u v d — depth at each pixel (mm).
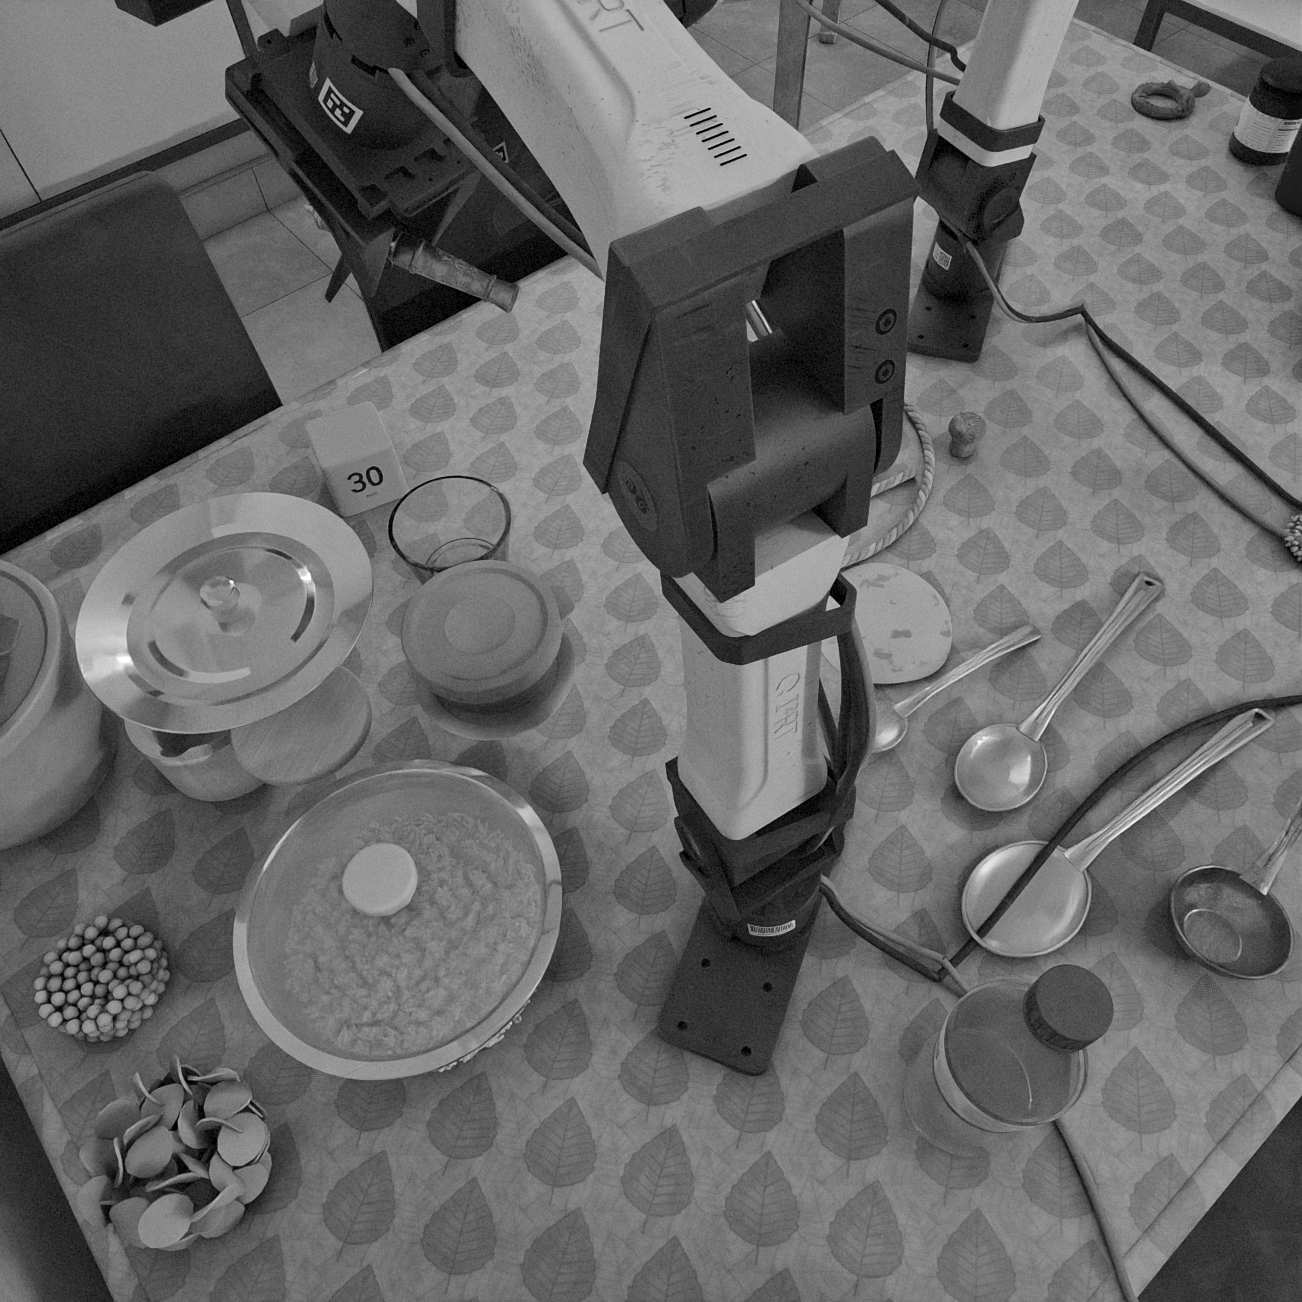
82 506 900
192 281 860
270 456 885
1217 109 1131
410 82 459
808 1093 602
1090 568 801
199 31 2001
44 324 802
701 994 623
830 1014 626
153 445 913
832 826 542
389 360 947
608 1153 588
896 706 731
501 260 1083
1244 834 681
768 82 2549
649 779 713
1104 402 896
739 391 306
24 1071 619
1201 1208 568
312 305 2137
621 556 818
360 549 657
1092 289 976
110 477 902
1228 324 946
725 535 342
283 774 642
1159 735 722
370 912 526
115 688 608
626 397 315
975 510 834
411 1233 568
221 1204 545
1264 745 716
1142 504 834
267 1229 571
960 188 849
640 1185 578
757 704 443
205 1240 569
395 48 443
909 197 297
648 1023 625
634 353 293
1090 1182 568
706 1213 570
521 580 668
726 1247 561
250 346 925
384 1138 594
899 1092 601
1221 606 779
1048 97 1151
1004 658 759
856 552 805
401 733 737
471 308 982
